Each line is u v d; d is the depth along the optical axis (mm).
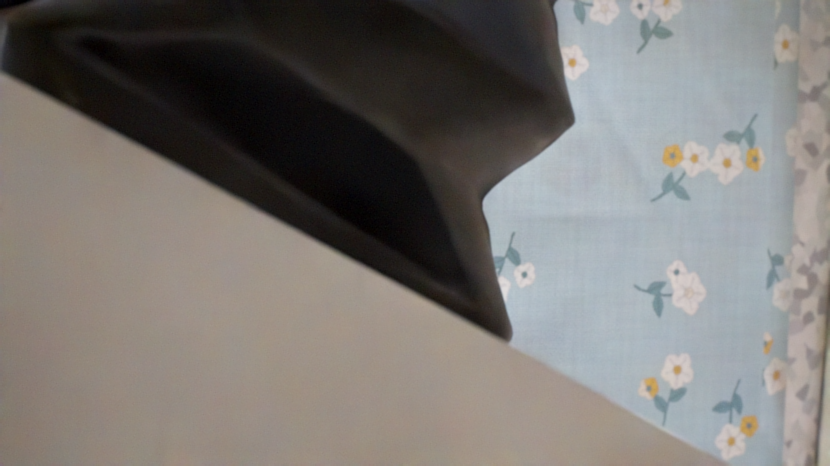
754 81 311
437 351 65
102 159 64
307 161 175
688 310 312
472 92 182
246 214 67
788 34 314
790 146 316
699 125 310
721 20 309
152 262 58
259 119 173
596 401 70
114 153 65
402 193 177
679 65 308
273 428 53
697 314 313
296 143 174
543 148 189
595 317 308
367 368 60
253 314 59
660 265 310
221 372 54
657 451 69
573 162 305
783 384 320
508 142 184
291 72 172
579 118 304
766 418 318
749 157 312
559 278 306
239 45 171
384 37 179
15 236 55
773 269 316
